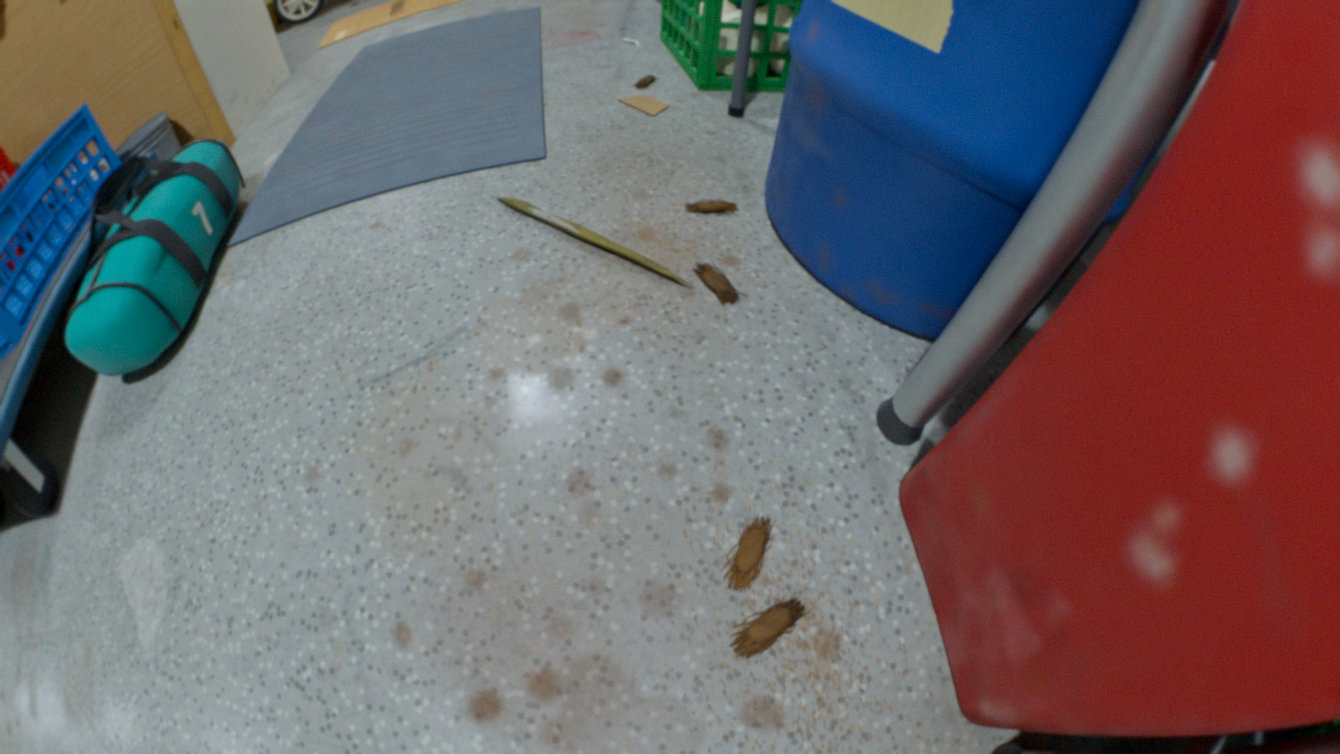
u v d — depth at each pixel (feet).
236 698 0.974
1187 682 0.386
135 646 0.972
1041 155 0.824
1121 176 0.481
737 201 1.863
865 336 1.570
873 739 1.031
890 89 0.937
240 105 2.391
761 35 2.192
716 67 2.403
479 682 1.076
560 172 1.931
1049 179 0.617
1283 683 0.203
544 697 1.070
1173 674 0.417
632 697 1.080
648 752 1.022
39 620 0.894
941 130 0.915
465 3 3.669
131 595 1.046
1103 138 0.459
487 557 1.214
